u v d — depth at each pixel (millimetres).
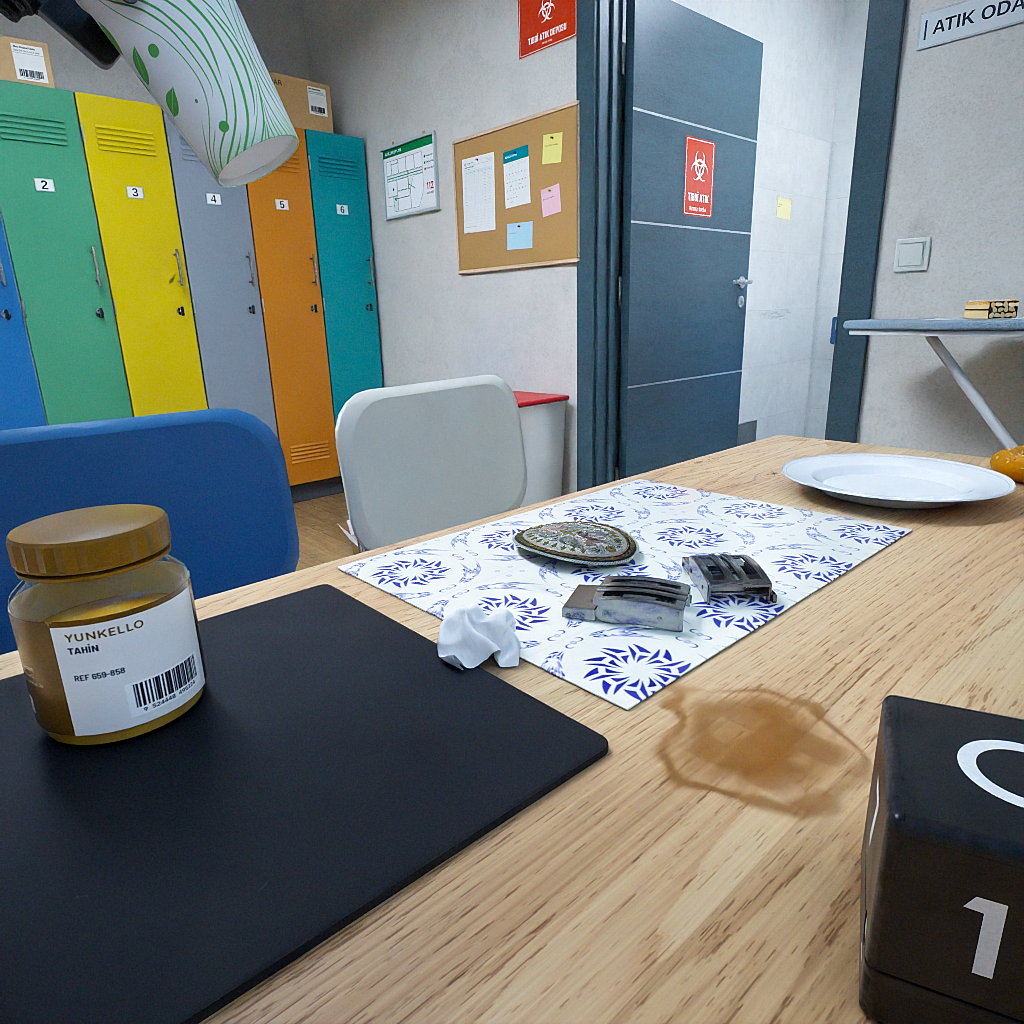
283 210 3241
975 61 1627
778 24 3311
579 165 2510
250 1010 188
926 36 1680
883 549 524
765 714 316
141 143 2800
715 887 223
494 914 216
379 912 218
